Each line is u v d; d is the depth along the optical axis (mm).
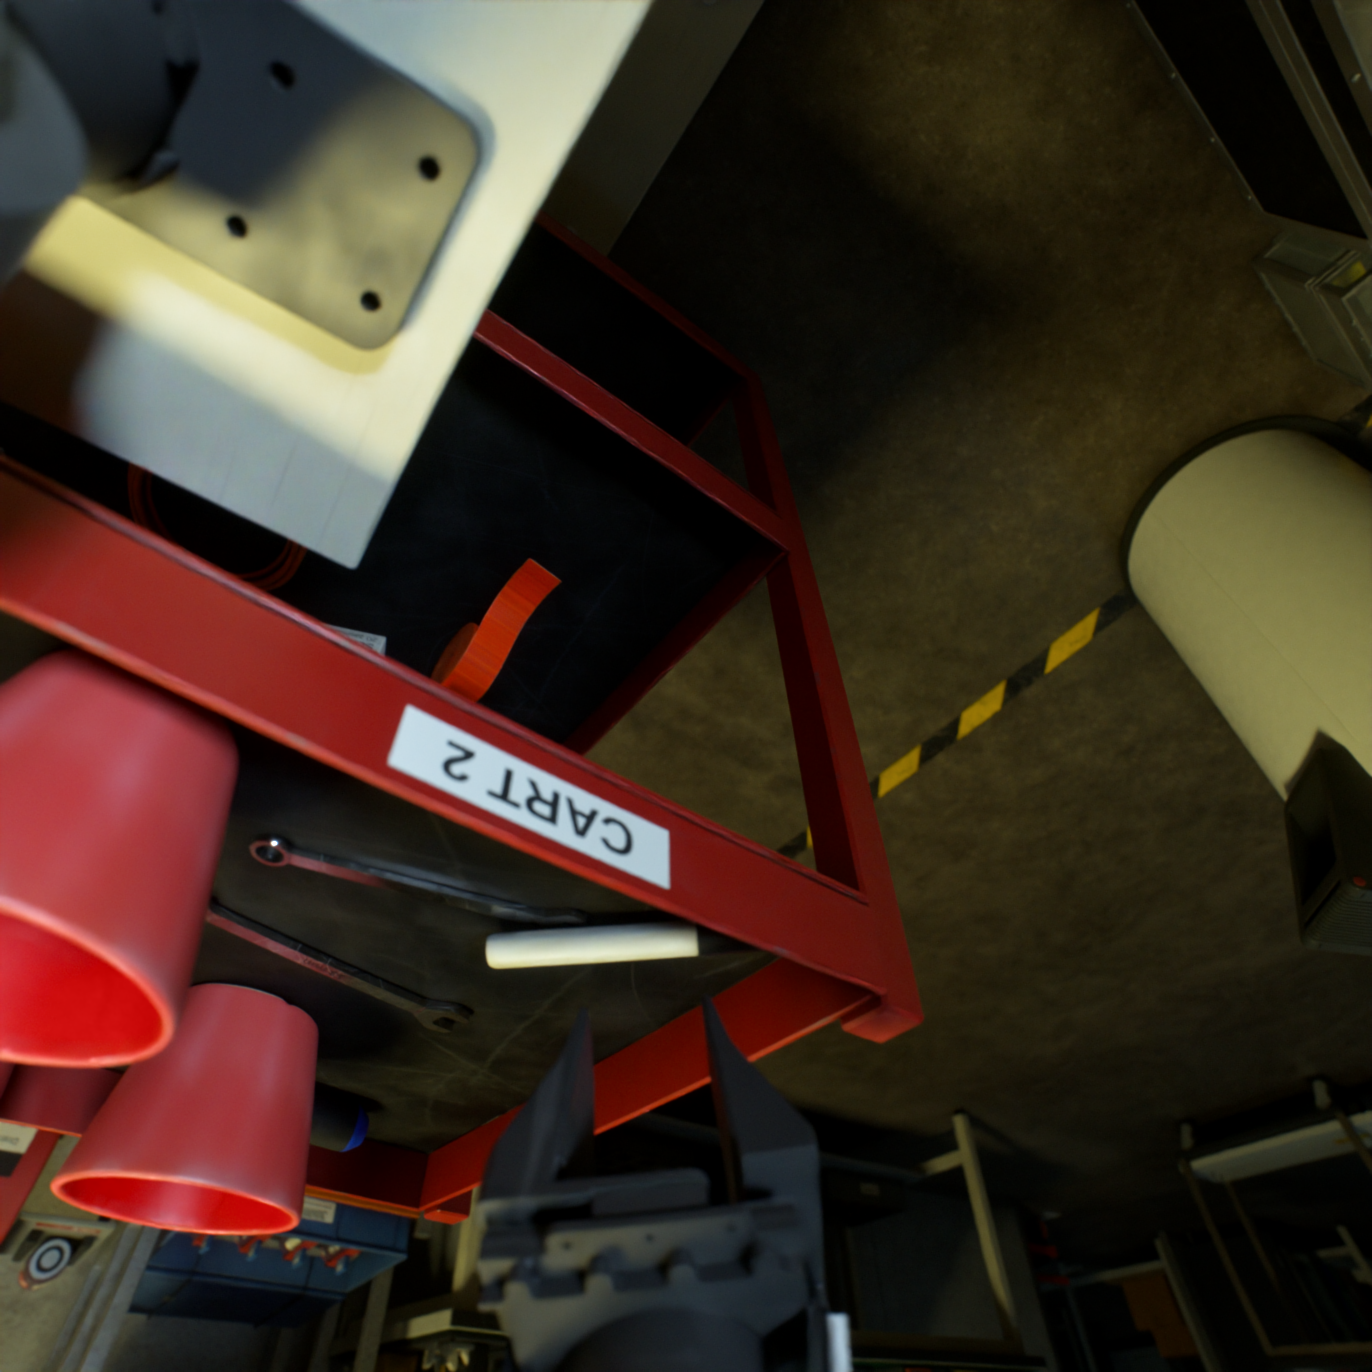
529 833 237
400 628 630
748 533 578
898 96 781
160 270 209
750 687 1349
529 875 312
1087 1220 4154
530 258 742
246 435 244
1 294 211
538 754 261
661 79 762
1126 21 734
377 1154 532
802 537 584
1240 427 1022
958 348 968
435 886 315
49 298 212
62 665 220
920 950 1950
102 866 181
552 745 268
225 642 207
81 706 207
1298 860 760
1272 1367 2440
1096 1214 4065
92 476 531
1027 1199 3748
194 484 255
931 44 749
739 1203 187
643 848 265
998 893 1787
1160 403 1010
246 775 273
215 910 326
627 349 806
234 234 196
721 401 812
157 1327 1609
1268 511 916
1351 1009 2337
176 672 192
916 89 776
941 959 1985
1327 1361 2362
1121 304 924
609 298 770
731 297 928
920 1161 3189
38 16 129
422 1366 1483
